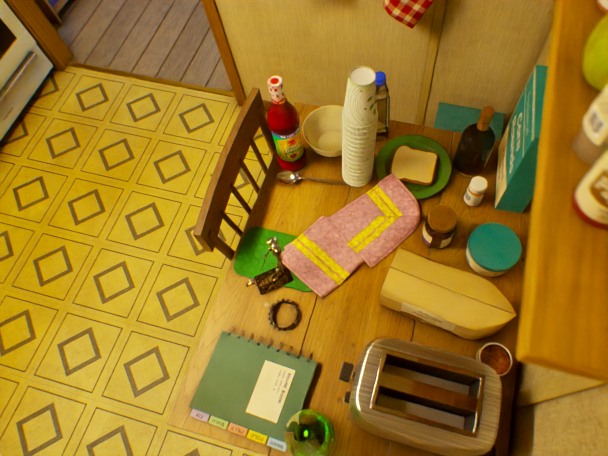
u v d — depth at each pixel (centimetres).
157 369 173.8
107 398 170.1
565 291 33.8
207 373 96.7
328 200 115.5
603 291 33.7
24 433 166.1
